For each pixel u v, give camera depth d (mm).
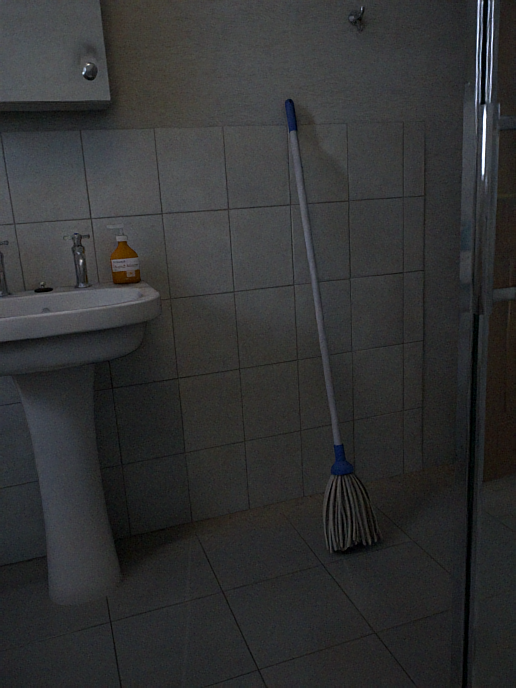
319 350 2043
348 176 1944
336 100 1880
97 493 1653
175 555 1847
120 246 1679
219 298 1888
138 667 1415
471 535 907
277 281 1940
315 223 1940
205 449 1984
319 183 1915
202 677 1375
